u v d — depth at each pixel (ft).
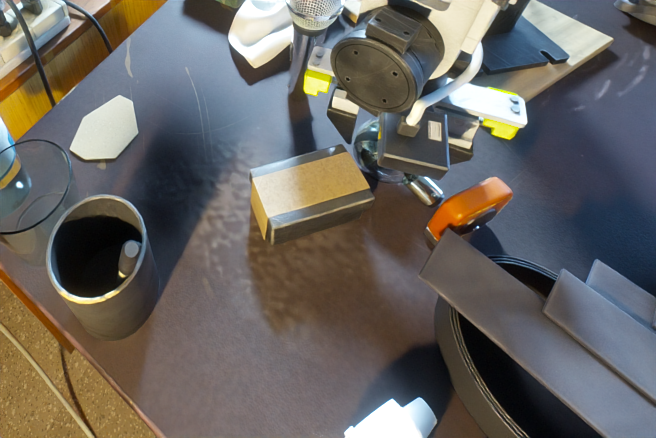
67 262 1.116
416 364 1.060
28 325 3.239
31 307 2.432
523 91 1.575
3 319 3.277
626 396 0.898
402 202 1.346
